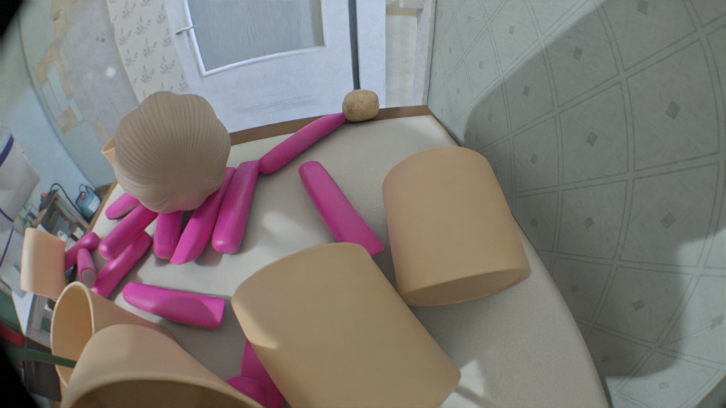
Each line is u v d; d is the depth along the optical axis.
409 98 1.558
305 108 1.306
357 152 0.266
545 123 0.183
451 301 0.142
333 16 0.929
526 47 0.172
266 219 0.198
